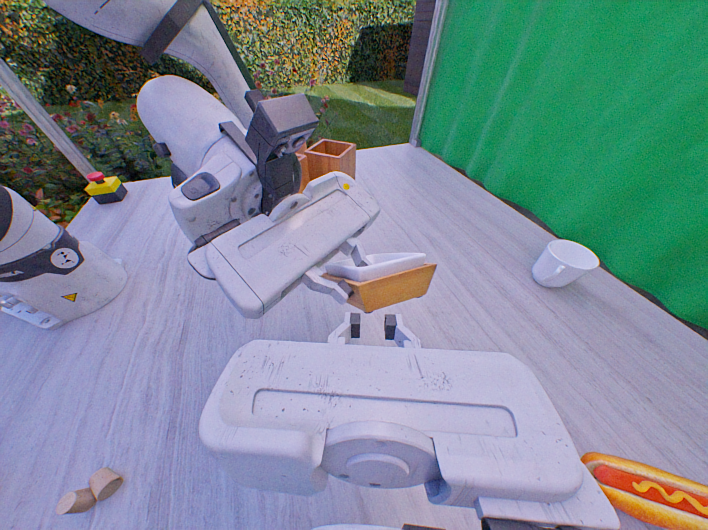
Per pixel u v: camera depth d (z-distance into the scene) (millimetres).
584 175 522
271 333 411
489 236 591
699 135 366
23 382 356
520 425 110
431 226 621
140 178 2318
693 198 385
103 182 693
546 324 419
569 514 92
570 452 100
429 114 916
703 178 374
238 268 182
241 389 129
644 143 417
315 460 100
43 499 267
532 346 391
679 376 355
